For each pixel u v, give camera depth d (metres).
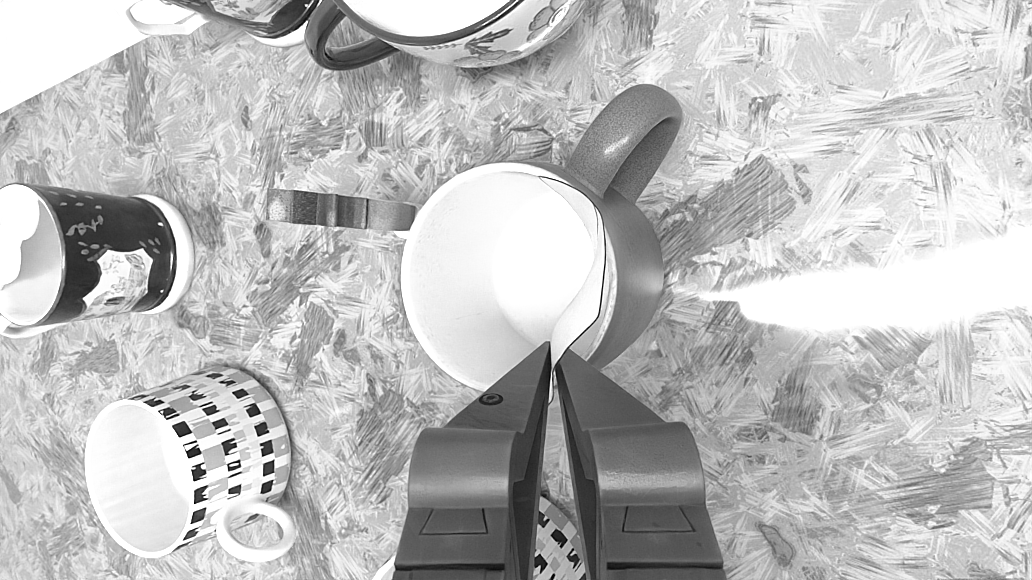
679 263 0.275
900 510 0.248
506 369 0.245
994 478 0.234
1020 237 0.225
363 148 0.340
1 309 0.350
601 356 0.207
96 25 0.422
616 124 0.196
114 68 0.417
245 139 0.374
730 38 0.260
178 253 0.389
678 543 0.099
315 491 0.372
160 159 0.405
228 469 0.332
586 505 0.143
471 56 0.226
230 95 0.376
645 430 0.112
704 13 0.264
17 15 0.457
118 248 0.351
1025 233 0.225
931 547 0.244
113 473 0.364
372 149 0.337
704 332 0.273
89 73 0.428
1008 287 0.228
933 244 0.236
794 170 0.254
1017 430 0.230
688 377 0.278
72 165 0.443
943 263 0.236
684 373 0.278
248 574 0.401
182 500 0.394
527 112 0.299
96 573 0.467
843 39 0.244
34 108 0.456
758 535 0.270
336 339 0.357
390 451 0.347
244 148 0.375
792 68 0.252
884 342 0.245
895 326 0.244
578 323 0.157
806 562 0.263
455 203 0.232
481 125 0.310
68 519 0.476
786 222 0.257
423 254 0.233
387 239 0.338
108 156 0.426
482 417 0.134
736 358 0.269
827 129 0.248
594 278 0.162
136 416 0.372
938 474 0.241
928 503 0.243
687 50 0.267
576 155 0.205
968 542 0.239
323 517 0.371
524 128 0.301
